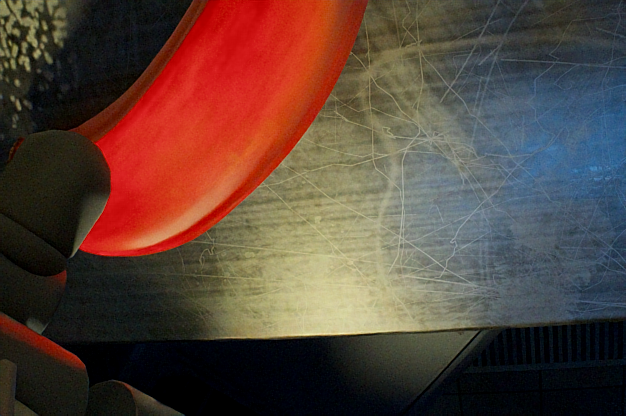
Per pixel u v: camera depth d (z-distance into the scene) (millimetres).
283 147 147
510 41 159
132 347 969
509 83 164
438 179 179
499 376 1167
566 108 163
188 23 136
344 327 207
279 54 133
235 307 212
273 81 135
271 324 212
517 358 1142
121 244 158
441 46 163
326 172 185
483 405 1203
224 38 132
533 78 162
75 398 54
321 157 183
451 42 162
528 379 1157
